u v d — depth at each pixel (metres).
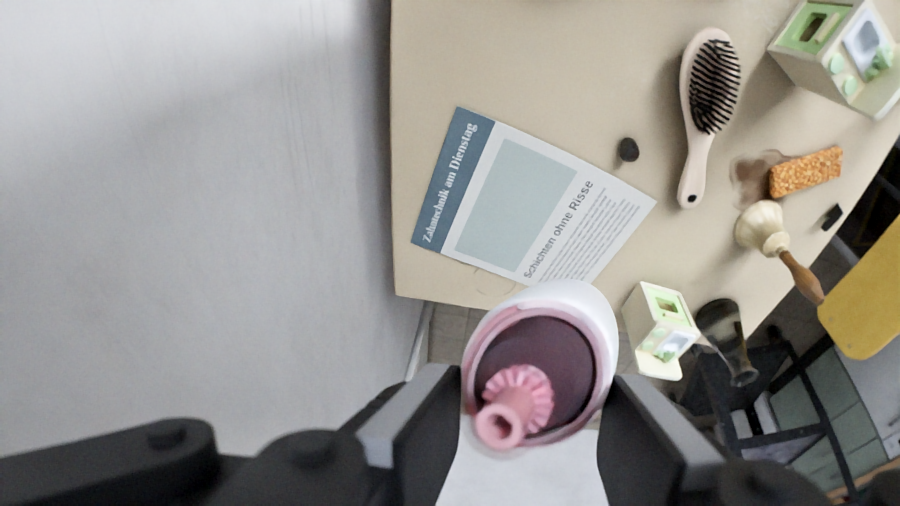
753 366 1.410
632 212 0.400
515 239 0.460
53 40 0.054
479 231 0.460
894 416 0.822
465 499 1.921
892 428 0.817
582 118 0.333
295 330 0.314
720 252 0.417
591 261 0.466
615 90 0.303
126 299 0.121
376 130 0.441
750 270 0.426
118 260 0.113
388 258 0.658
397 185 0.429
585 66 0.292
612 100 0.312
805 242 0.367
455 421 0.070
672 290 0.480
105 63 0.079
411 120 0.364
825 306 0.554
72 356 0.092
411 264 0.525
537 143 0.360
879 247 0.416
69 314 0.090
